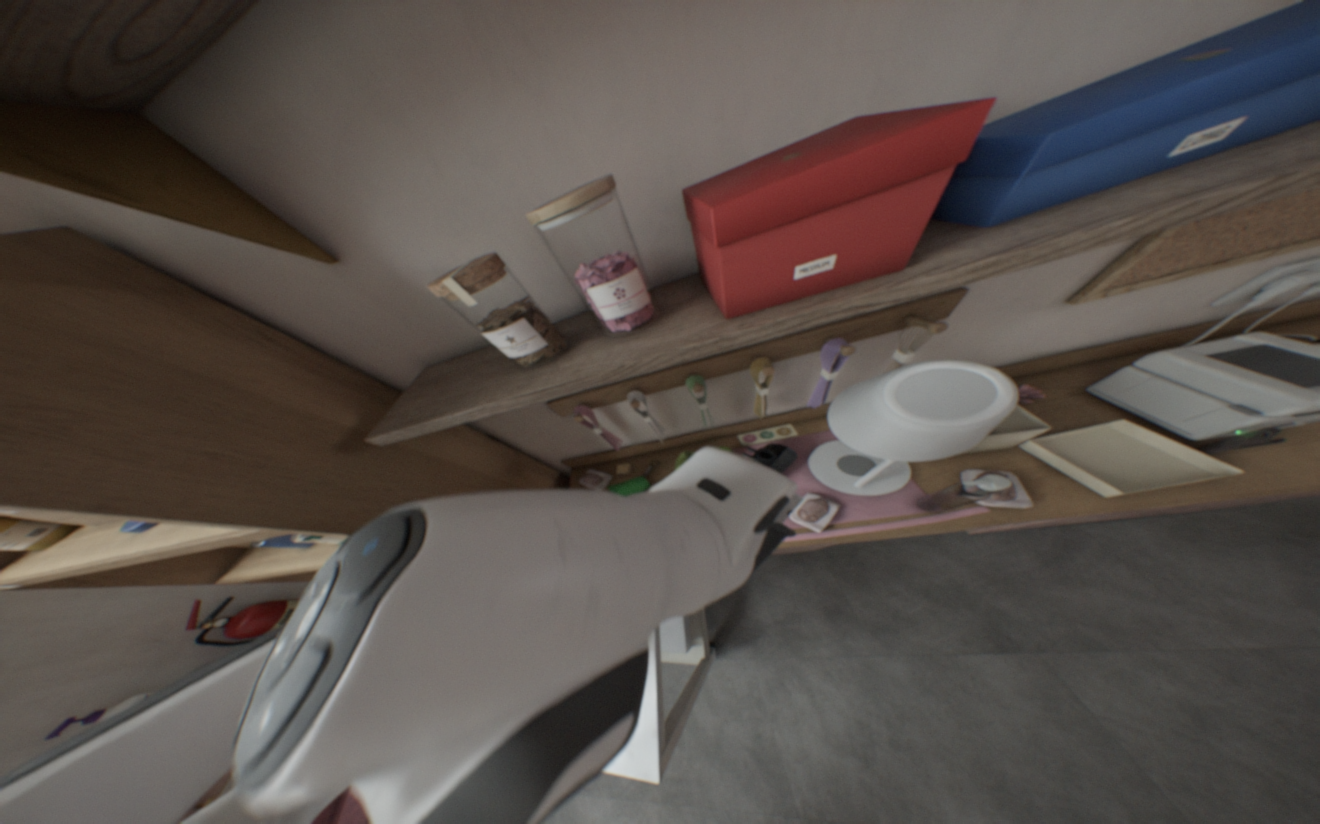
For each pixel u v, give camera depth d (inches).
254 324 14.03
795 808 32.55
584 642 2.86
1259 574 32.92
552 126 9.36
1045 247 7.69
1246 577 33.07
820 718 36.35
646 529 4.12
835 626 41.64
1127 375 19.79
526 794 2.85
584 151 9.96
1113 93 7.24
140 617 33.01
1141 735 28.86
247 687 4.84
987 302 17.64
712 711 39.91
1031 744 30.47
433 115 8.93
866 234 7.80
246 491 11.93
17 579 18.85
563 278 14.01
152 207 7.96
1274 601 31.46
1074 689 31.84
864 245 8.07
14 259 9.17
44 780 3.81
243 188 10.08
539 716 3.03
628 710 3.69
